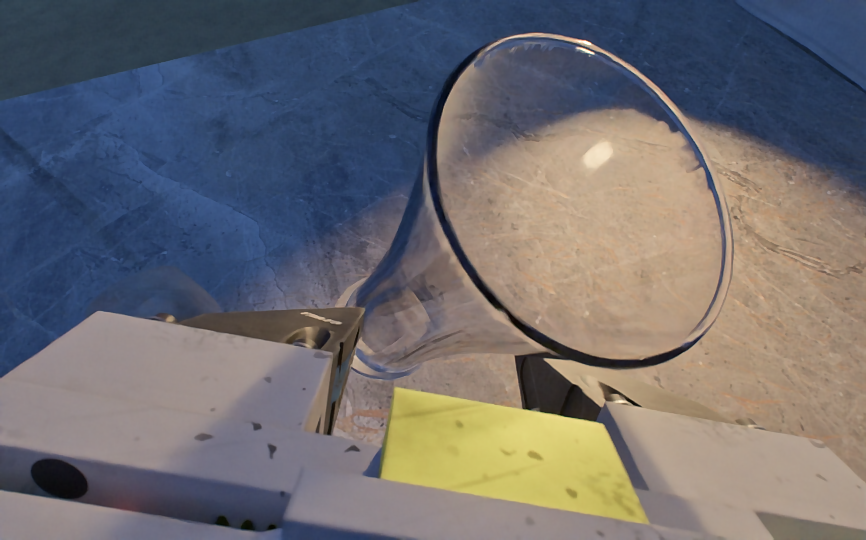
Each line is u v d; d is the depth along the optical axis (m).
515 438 0.054
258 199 0.450
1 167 0.508
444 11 0.617
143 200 0.462
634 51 0.534
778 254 0.370
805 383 0.312
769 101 0.470
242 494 0.054
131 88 0.574
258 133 0.506
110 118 0.543
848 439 0.291
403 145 0.476
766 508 0.067
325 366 0.077
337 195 0.444
